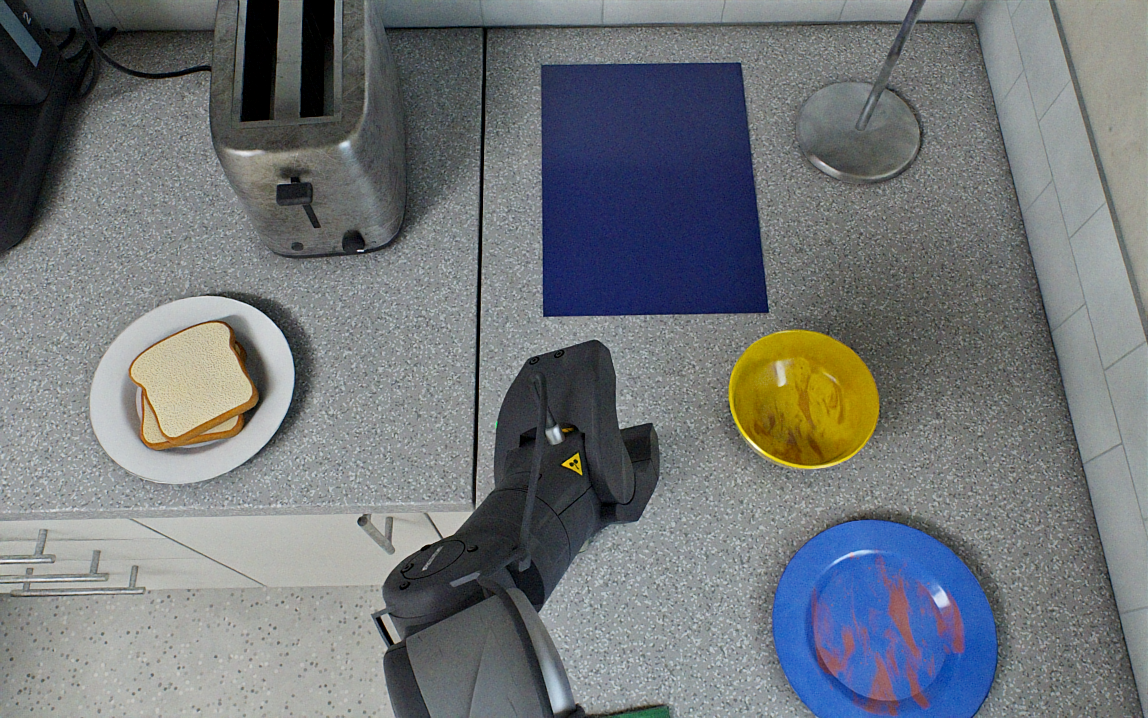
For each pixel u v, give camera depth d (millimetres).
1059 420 969
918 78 1143
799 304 1020
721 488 938
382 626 464
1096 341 920
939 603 888
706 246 1046
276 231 976
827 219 1063
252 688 1715
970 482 942
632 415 968
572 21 1166
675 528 922
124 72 1031
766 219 1063
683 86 1134
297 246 997
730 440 958
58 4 1120
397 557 1405
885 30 1173
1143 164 850
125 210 1062
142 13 1137
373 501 931
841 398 957
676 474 944
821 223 1061
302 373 985
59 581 1288
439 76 1140
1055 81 988
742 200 1070
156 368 947
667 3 1141
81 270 1031
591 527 574
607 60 1151
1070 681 868
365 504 930
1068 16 971
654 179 1081
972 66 1151
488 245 1047
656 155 1094
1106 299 902
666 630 883
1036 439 961
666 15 1160
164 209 1063
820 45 1163
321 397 974
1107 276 900
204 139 1101
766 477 943
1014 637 883
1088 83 937
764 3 1144
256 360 980
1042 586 902
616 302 1018
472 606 423
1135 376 858
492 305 1017
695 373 987
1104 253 904
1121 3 879
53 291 1021
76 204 1065
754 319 1013
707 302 1019
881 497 936
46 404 969
